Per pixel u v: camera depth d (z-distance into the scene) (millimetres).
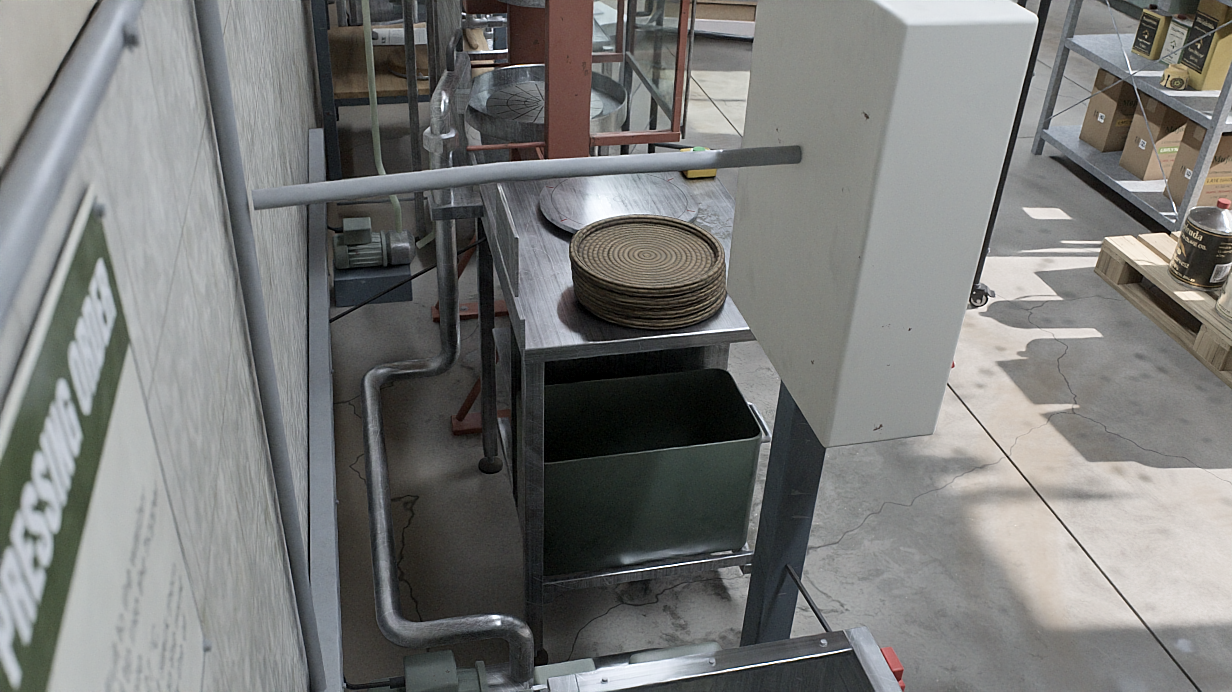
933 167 1106
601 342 1835
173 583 665
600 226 2018
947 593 2470
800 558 1631
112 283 583
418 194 3651
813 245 1262
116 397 568
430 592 2410
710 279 1870
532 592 2128
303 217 2582
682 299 1845
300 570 1402
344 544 2524
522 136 2597
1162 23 4088
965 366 3256
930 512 2700
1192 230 3376
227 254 1117
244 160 1368
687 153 1244
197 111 995
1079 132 4576
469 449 2834
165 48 850
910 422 1300
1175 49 4058
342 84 3908
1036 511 2718
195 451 818
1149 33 4145
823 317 1254
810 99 1231
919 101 1059
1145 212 4016
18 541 396
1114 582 2518
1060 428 3014
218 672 820
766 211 1400
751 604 1721
